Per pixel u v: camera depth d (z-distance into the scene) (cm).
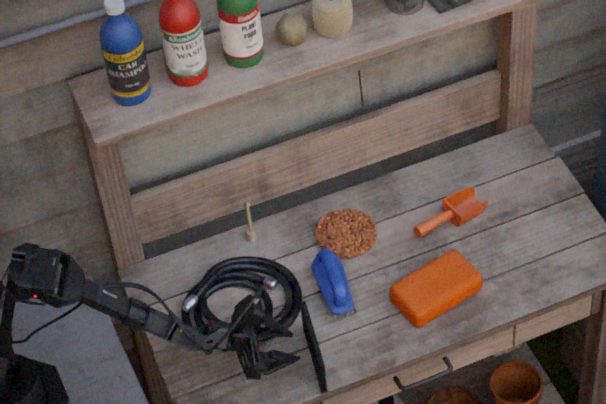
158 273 309.3
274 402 287.5
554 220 315.8
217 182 310.7
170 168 311.9
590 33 340.8
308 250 312.3
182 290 306.2
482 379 362.0
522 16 310.5
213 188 311.4
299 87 311.8
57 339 303.7
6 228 303.3
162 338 273.6
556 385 389.3
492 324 298.4
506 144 330.8
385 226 316.1
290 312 299.9
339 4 279.5
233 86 276.1
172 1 263.9
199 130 309.1
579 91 352.6
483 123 334.3
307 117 319.2
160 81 277.5
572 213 317.0
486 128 347.1
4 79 277.6
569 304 309.9
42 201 303.1
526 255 309.8
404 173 325.9
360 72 317.8
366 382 292.0
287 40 281.2
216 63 280.3
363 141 321.4
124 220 301.4
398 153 328.9
